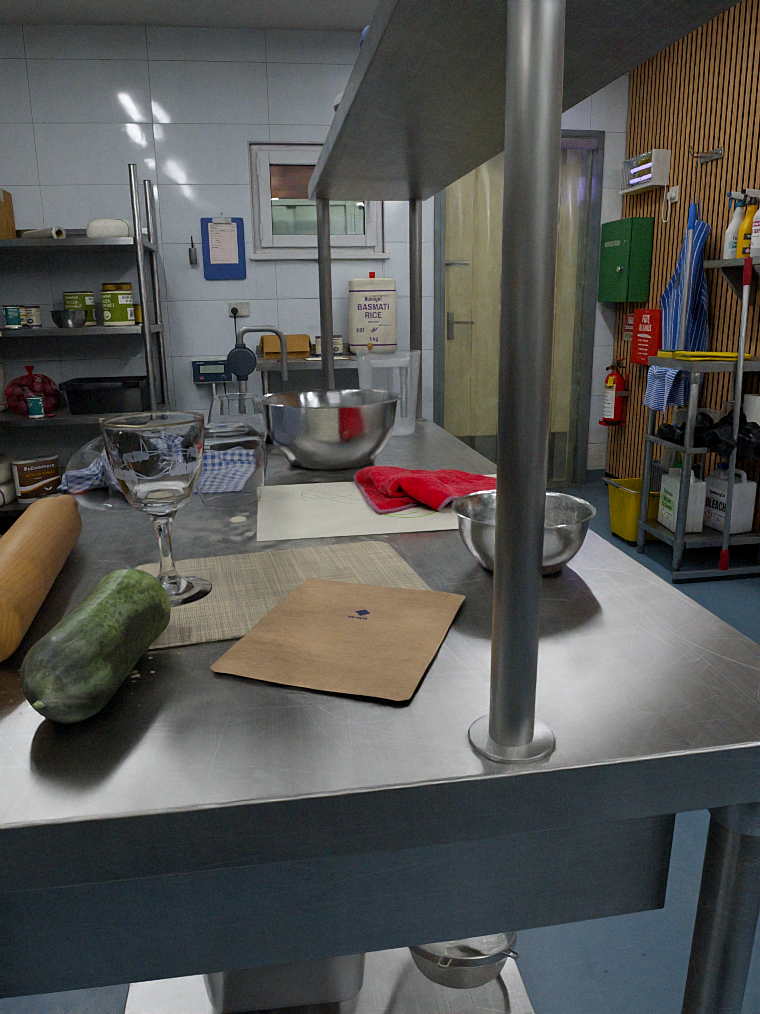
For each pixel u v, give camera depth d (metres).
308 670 0.481
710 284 3.429
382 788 0.367
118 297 3.578
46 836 0.345
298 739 0.408
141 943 0.461
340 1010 0.968
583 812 0.389
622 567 0.663
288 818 0.362
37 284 3.862
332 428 1.013
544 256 0.327
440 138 0.884
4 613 0.486
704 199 3.443
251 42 3.717
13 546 0.572
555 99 0.311
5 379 3.846
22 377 3.672
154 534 0.782
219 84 3.746
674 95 3.619
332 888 0.472
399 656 0.494
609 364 4.461
